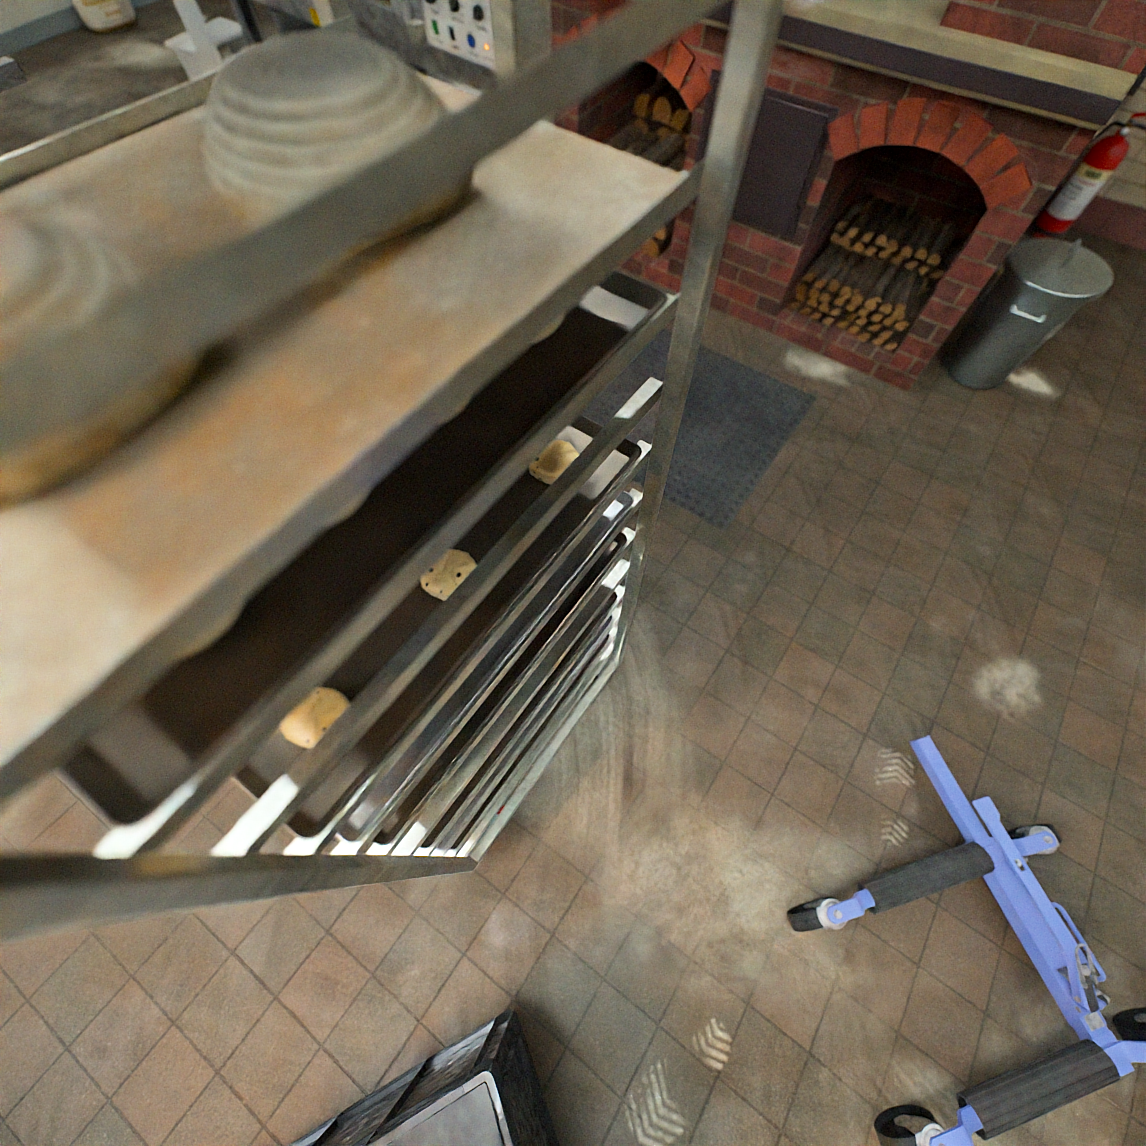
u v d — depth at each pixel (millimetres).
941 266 2177
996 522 1943
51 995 1269
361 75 364
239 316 199
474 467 455
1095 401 2234
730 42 373
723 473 2009
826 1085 1218
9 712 234
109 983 1279
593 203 428
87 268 283
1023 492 2009
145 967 1293
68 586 263
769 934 1345
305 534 284
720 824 1459
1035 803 1502
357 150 355
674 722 1586
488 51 2177
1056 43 1394
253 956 1305
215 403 320
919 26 1476
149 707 356
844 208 2325
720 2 345
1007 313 1994
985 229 1724
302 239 203
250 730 333
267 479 295
